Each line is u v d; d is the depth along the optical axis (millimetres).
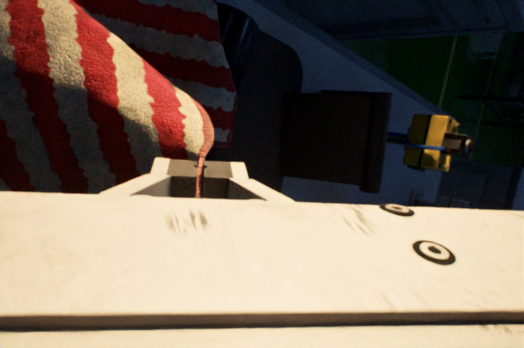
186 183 120
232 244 71
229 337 54
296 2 594
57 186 155
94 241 67
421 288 65
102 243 67
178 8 198
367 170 300
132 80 148
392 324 60
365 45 2096
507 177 1433
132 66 150
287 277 64
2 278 56
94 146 148
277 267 66
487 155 4614
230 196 121
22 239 65
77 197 81
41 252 63
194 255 66
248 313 56
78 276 59
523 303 64
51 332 52
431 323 61
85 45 145
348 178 315
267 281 62
